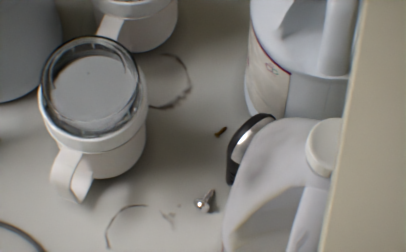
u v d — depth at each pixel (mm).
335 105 904
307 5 845
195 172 1006
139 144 965
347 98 448
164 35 1042
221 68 1061
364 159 432
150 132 1027
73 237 974
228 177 973
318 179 705
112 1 955
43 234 975
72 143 899
